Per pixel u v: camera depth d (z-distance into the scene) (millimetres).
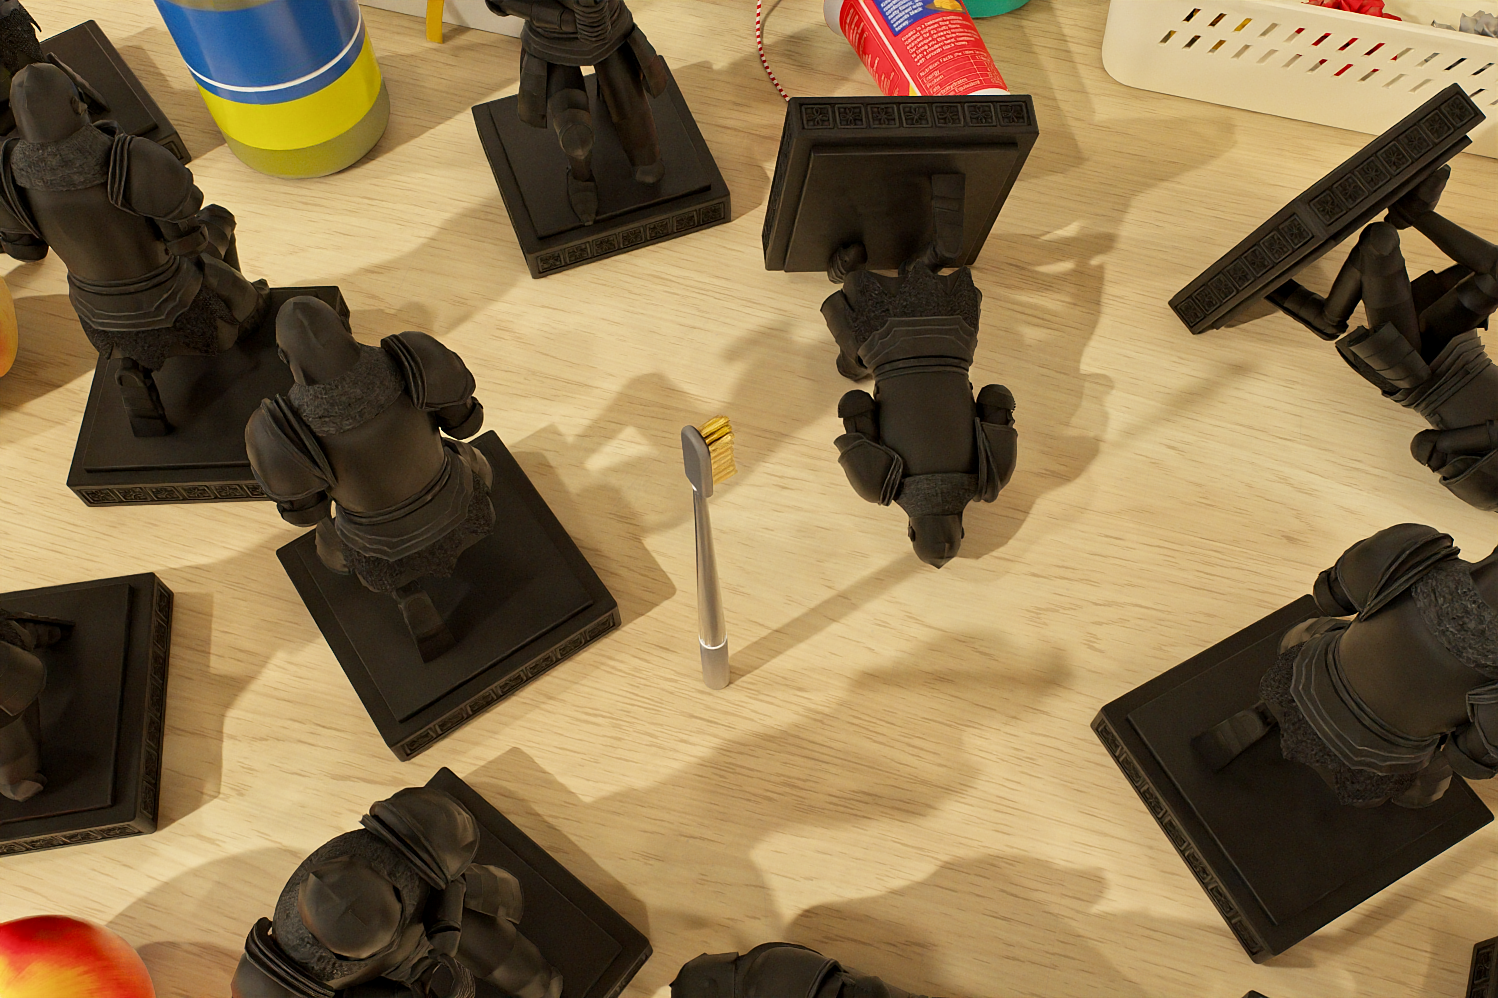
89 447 547
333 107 619
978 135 525
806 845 488
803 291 617
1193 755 478
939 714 513
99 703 492
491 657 499
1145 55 656
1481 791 497
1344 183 512
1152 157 657
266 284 584
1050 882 481
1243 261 547
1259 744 480
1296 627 457
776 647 528
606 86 586
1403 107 639
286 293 587
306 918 305
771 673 522
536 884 457
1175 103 676
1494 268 523
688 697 518
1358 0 670
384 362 403
